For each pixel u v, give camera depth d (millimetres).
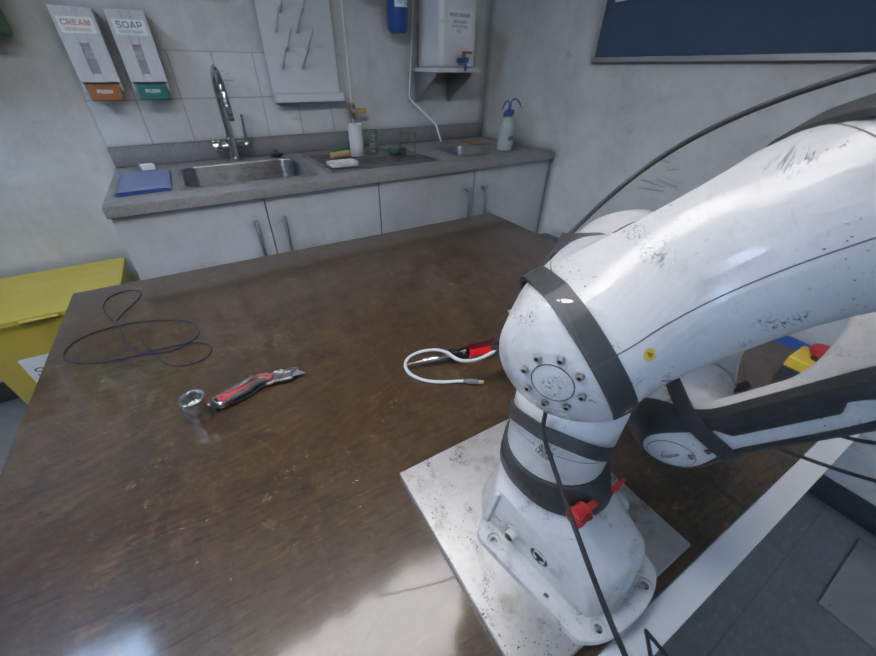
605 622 391
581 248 253
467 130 2114
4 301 1261
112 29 1187
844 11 929
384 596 426
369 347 805
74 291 1321
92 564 450
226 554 461
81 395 681
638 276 209
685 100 1279
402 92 1842
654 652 389
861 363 295
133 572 444
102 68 1219
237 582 436
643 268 210
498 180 1712
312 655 382
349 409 658
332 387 703
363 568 449
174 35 1334
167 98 1337
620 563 384
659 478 552
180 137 1486
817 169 178
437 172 1507
